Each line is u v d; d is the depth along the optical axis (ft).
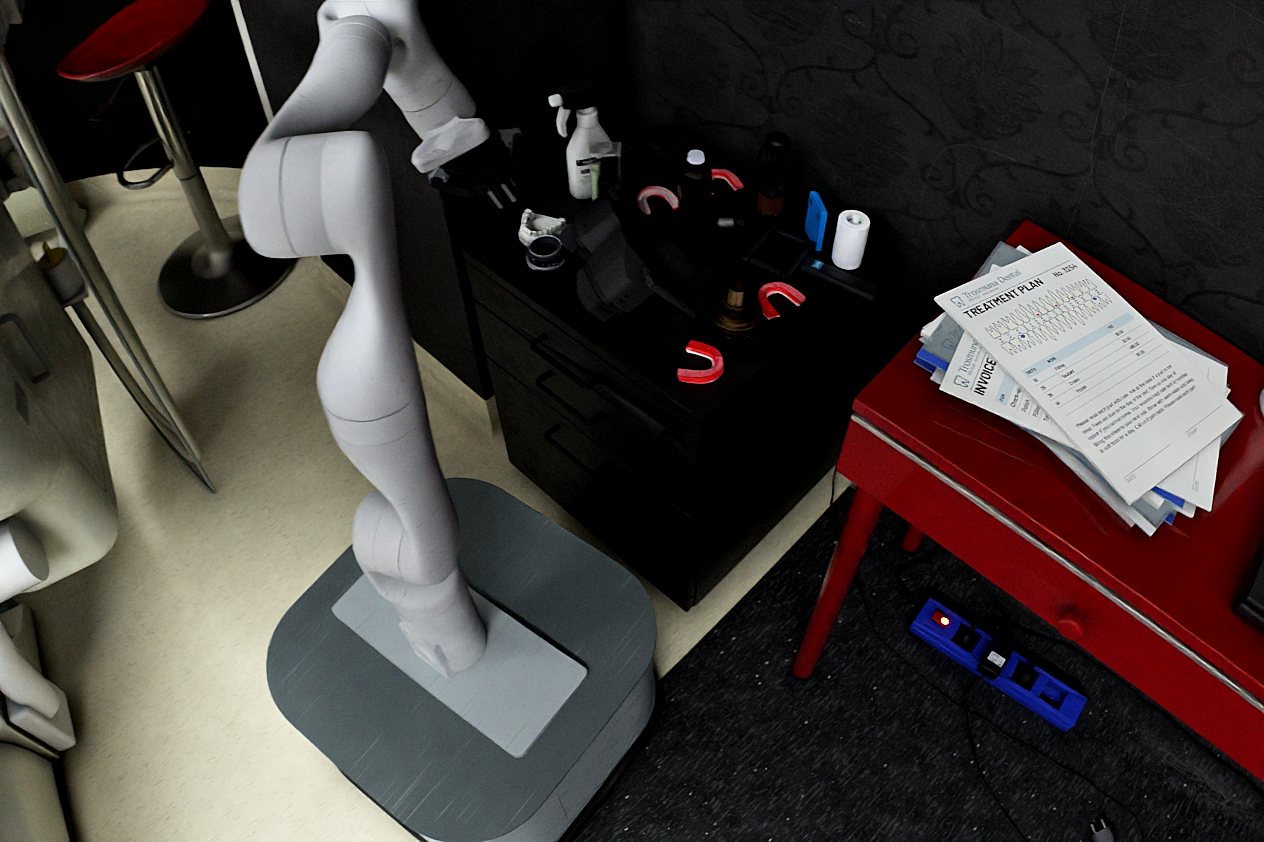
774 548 5.122
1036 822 3.990
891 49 3.384
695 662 4.678
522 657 3.660
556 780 3.346
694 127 4.579
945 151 3.508
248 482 5.465
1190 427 2.495
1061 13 2.725
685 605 4.690
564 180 4.819
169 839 3.958
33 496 3.188
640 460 3.995
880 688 4.540
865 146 3.819
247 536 5.202
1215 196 2.676
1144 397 2.577
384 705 3.546
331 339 2.296
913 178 3.728
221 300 6.486
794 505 5.159
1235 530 2.351
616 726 3.736
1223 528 2.359
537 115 4.358
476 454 5.591
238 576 5.019
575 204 4.232
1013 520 2.494
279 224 1.882
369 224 1.942
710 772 4.281
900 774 4.224
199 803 4.105
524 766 3.383
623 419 3.869
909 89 3.447
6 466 2.966
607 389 3.807
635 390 3.624
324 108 2.176
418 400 2.454
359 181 1.879
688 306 3.769
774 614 4.850
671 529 4.209
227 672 4.614
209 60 6.289
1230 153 2.534
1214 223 2.739
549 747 3.436
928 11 3.138
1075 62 2.806
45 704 3.904
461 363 5.363
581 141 4.008
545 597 3.879
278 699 3.547
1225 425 2.496
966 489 2.570
